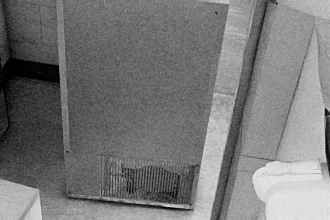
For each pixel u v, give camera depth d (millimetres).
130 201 1847
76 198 1875
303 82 562
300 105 582
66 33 1433
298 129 603
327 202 392
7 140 2096
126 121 1618
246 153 628
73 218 1799
